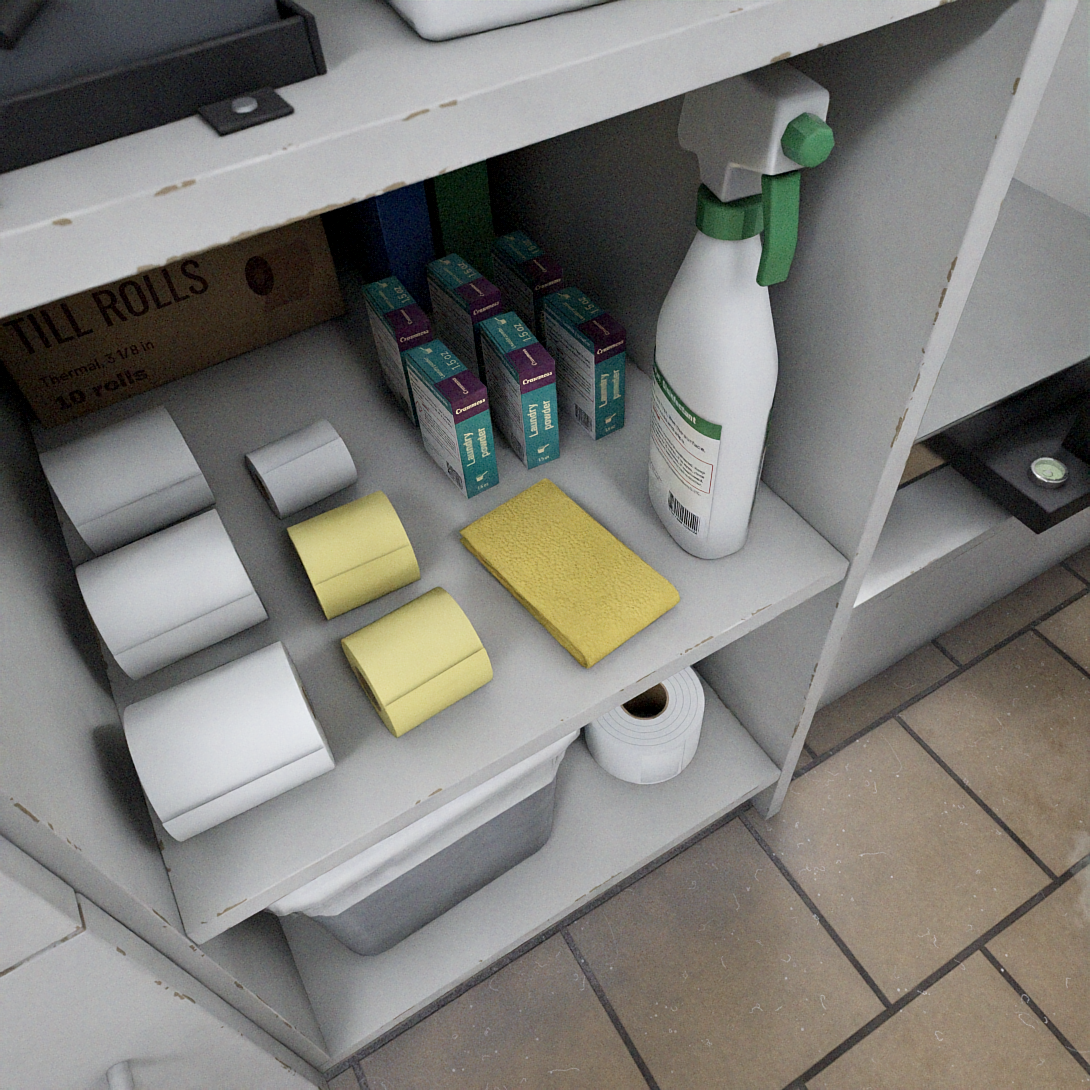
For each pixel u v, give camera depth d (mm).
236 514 602
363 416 661
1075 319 817
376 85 230
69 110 207
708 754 785
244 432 656
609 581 527
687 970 773
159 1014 417
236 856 448
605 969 776
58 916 325
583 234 671
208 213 209
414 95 225
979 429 767
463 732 487
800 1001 753
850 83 396
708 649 525
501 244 645
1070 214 929
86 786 385
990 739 897
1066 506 759
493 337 574
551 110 239
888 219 410
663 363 489
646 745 729
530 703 496
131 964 375
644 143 552
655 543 567
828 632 608
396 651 453
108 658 531
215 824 434
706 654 528
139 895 385
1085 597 1002
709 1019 747
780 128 343
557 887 717
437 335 720
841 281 453
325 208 224
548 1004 761
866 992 755
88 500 537
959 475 875
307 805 464
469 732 486
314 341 723
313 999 673
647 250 601
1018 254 888
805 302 484
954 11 340
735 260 418
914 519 842
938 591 875
